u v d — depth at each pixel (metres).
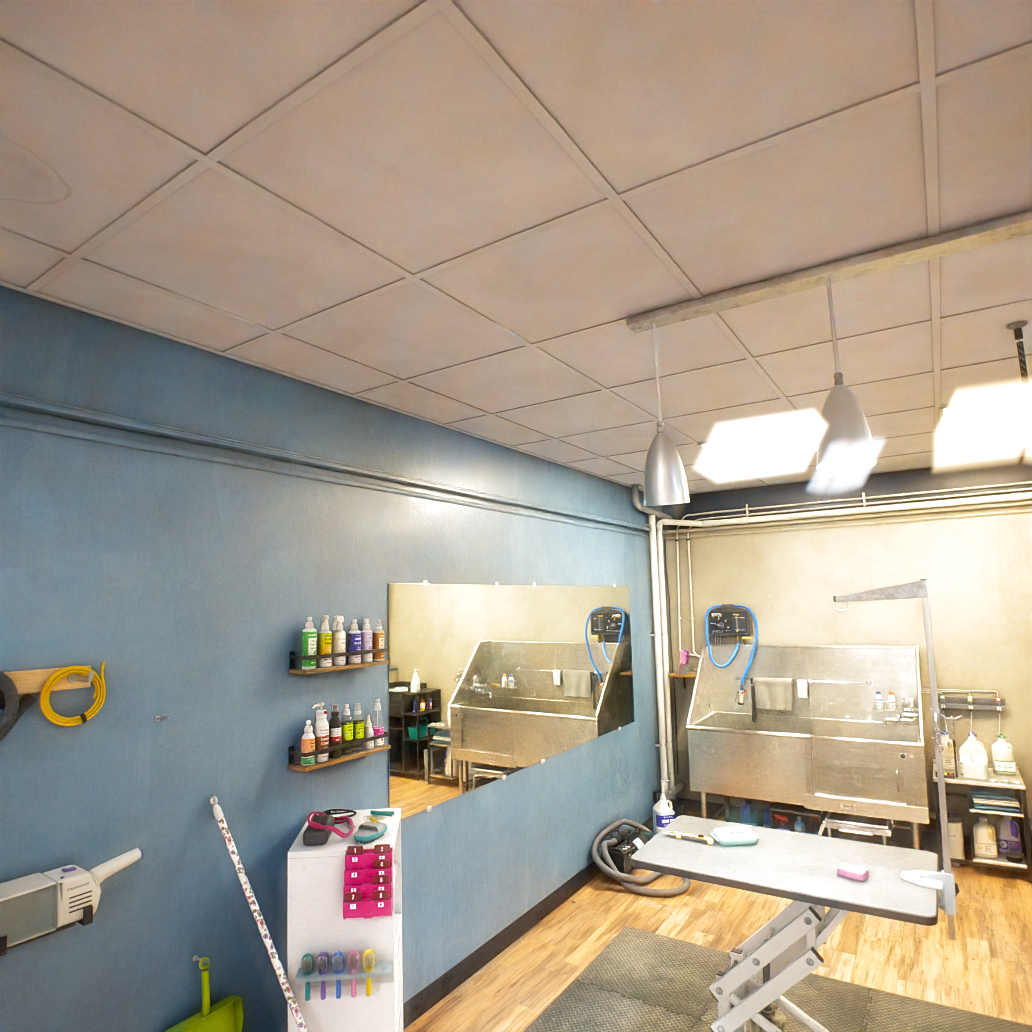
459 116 1.183
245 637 2.258
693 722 4.862
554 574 4.095
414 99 1.138
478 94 1.130
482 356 2.376
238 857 2.027
